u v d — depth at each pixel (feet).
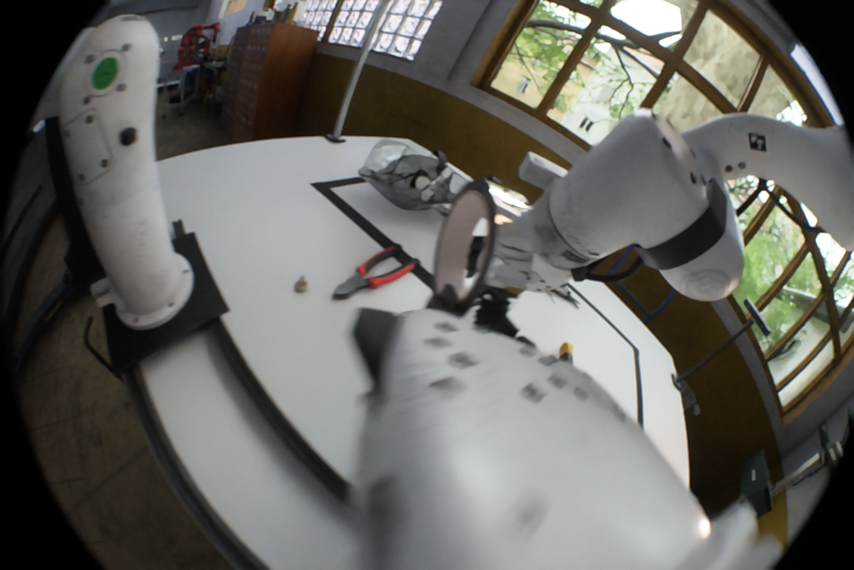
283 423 0.666
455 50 3.939
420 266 1.619
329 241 1.423
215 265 0.960
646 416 1.554
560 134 3.832
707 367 3.545
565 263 0.656
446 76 4.339
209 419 0.576
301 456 0.620
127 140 0.228
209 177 1.310
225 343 0.736
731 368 3.117
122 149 0.237
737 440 3.056
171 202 1.014
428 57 4.278
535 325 1.717
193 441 0.494
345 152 2.434
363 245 1.527
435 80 4.496
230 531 0.355
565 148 3.904
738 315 3.063
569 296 2.173
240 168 1.528
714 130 0.314
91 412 0.992
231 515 0.406
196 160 1.358
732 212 0.307
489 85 4.448
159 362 0.570
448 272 0.681
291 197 1.549
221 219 1.146
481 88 4.478
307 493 0.587
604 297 2.754
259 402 0.668
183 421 0.513
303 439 0.661
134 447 1.319
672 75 2.319
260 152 1.796
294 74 5.679
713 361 3.419
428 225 2.023
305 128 7.197
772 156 0.188
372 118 5.737
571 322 1.973
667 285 3.736
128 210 0.342
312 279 1.190
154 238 0.489
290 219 1.402
